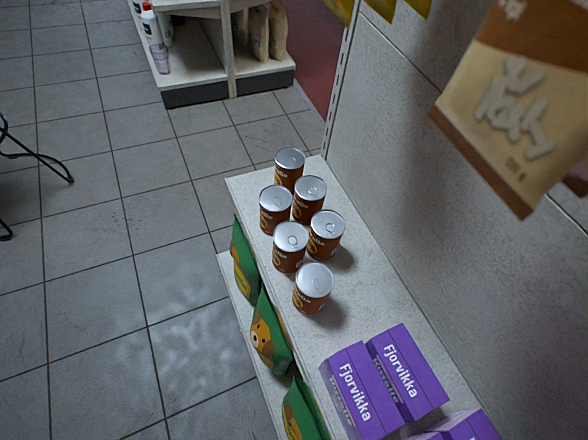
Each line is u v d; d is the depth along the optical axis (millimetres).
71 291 1191
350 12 366
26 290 1179
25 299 1161
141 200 1434
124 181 1481
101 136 1617
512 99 217
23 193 1397
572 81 184
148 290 1219
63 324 1128
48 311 1146
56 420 981
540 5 185
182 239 1348
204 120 1749
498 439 512
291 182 815
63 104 1714
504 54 212
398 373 551
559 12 178
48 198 1395
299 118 1830
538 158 215
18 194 1392
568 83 186
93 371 1059
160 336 1135
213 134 1698
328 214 711
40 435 958
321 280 624
